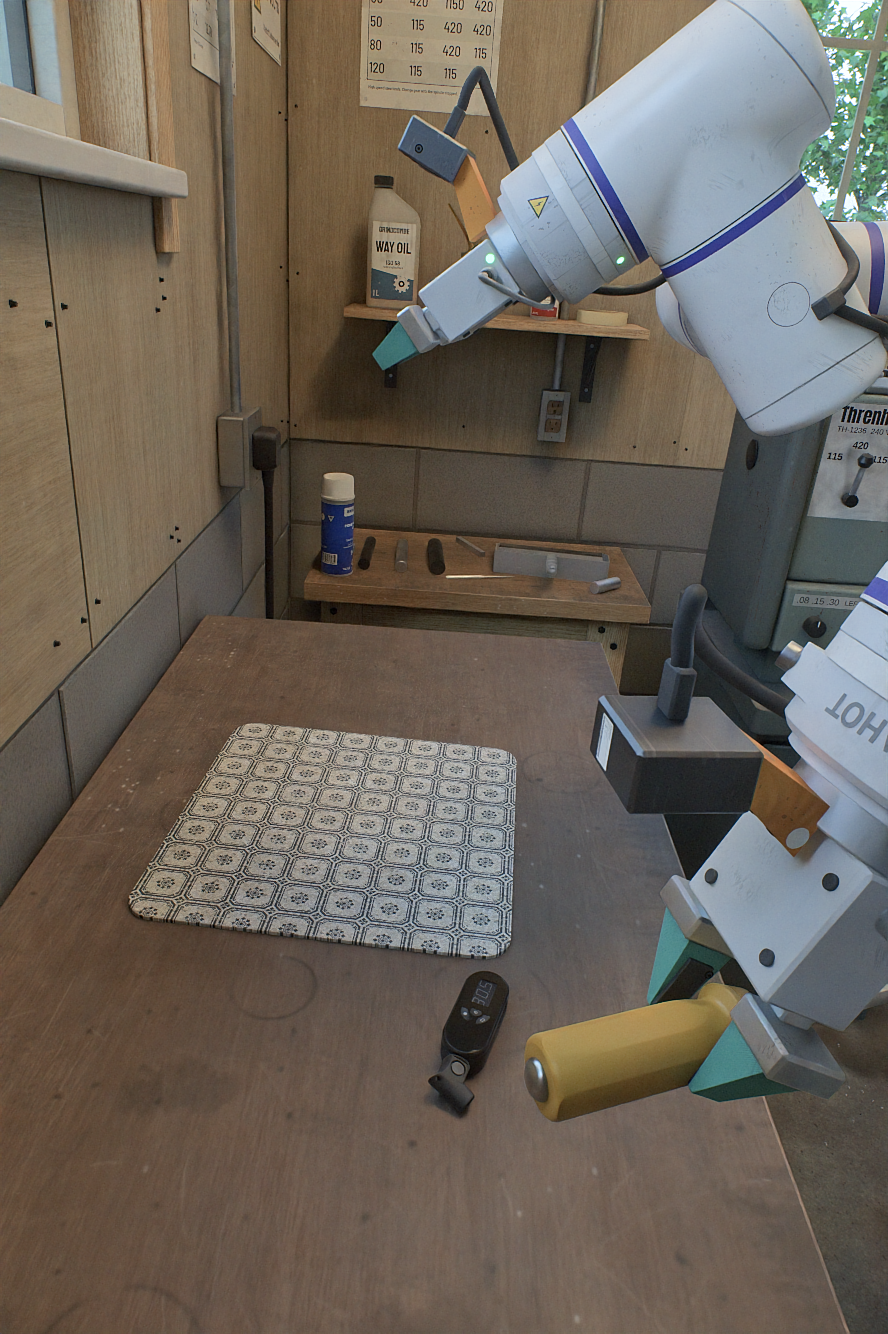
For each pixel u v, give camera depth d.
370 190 1.828
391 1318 0.490
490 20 1.700
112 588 1.000
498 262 0.588
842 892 0.293
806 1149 1.595
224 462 1.424
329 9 1.698
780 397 0.592
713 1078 0.322
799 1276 0.526
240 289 1.497
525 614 1.787
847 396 0.582
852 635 0.300
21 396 0.758
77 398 0.871
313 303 1.923
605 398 1.999
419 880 0.826
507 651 1.328
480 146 1.791
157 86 0.998
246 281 1.535
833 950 0.298
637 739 0.276
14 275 0.732
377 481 2.089
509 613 1.787
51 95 0.957
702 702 0.306
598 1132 0.604
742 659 1.800
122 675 1.053
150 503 1.110
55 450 0.831
